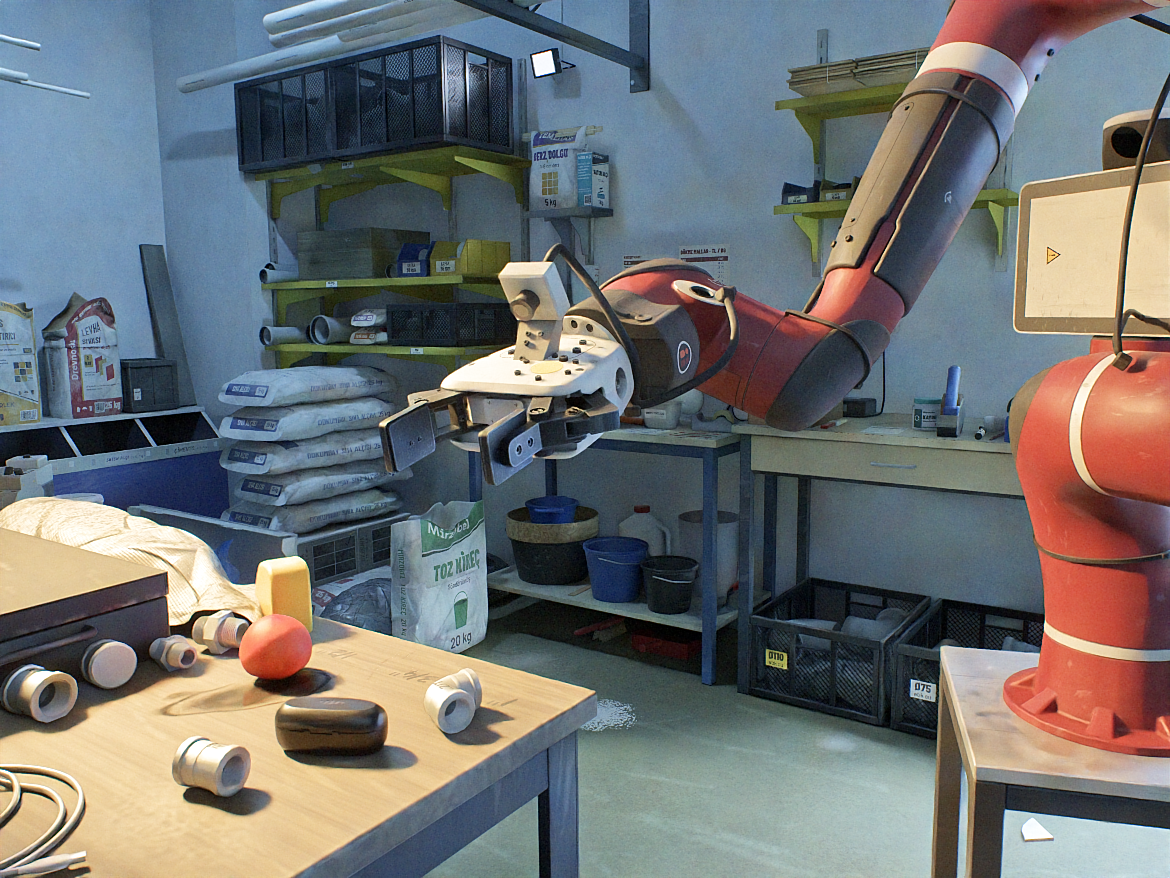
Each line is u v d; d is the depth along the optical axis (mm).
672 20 3371
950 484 2495
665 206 3475
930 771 2428
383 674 785
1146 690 914
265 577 878
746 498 2841
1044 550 967
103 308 3992
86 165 4133
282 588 870
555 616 3683
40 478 1436
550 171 3566
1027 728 951
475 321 3655
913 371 3033
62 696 719
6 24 3830
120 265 4289
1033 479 935
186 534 1004
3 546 913
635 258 3574
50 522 1032
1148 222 889
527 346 608
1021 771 867
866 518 3178
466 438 610
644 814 2237
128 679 766
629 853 2078
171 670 797
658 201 3489
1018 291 1031
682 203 3434
